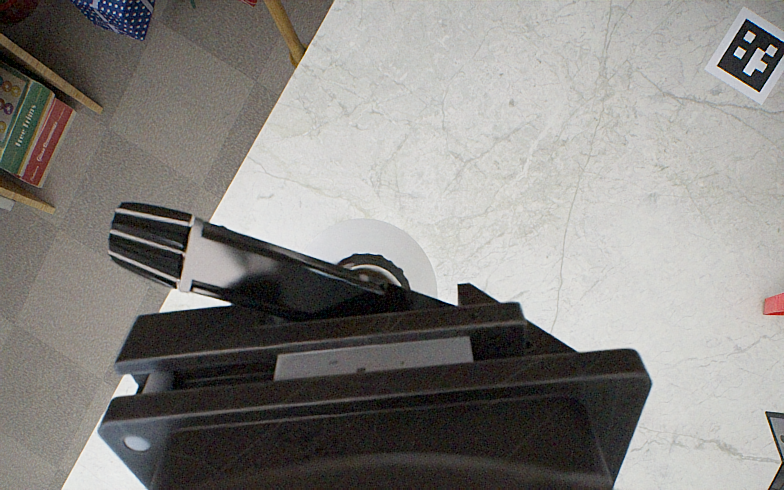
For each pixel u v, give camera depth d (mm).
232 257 103
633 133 597
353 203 630
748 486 637
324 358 105
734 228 602
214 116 1349
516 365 96
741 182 595
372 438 93
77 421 1481
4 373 1480
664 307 618
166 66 1342
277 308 110
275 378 103
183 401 98
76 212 1407
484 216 621
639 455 642
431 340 106
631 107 594
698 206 602
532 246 621
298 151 627
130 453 104
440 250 630
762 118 585
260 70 1326
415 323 106
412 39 602
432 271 279
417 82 608
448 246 628
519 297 630
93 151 1383
